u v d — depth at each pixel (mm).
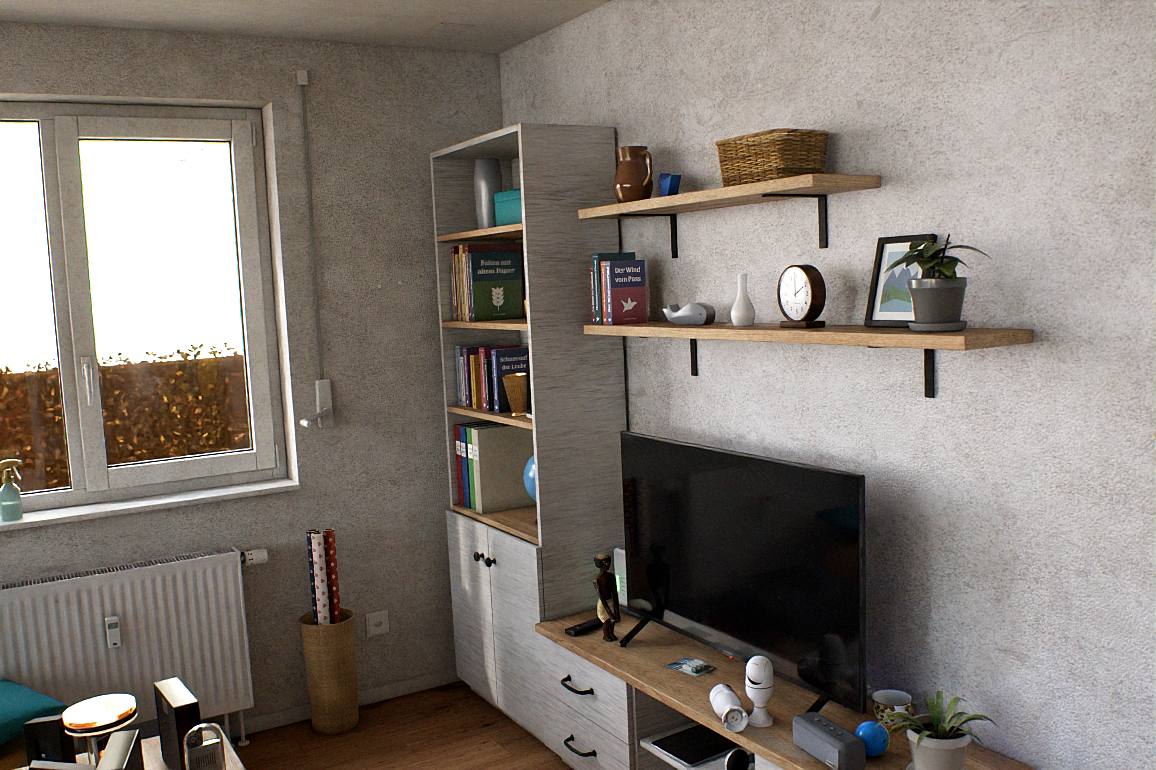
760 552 2536
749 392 2819
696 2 2852
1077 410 1972
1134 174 1826
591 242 3221
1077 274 1945
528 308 3128
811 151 2398
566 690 3079
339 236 3610
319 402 3581
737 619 2639
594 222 3222
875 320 2316
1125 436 1890
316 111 3536
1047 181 1980
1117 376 1893
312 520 3628
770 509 2489
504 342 3846
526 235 3100
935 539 2306
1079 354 1957
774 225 2669
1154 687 1878
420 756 3327
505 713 3626
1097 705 1985
